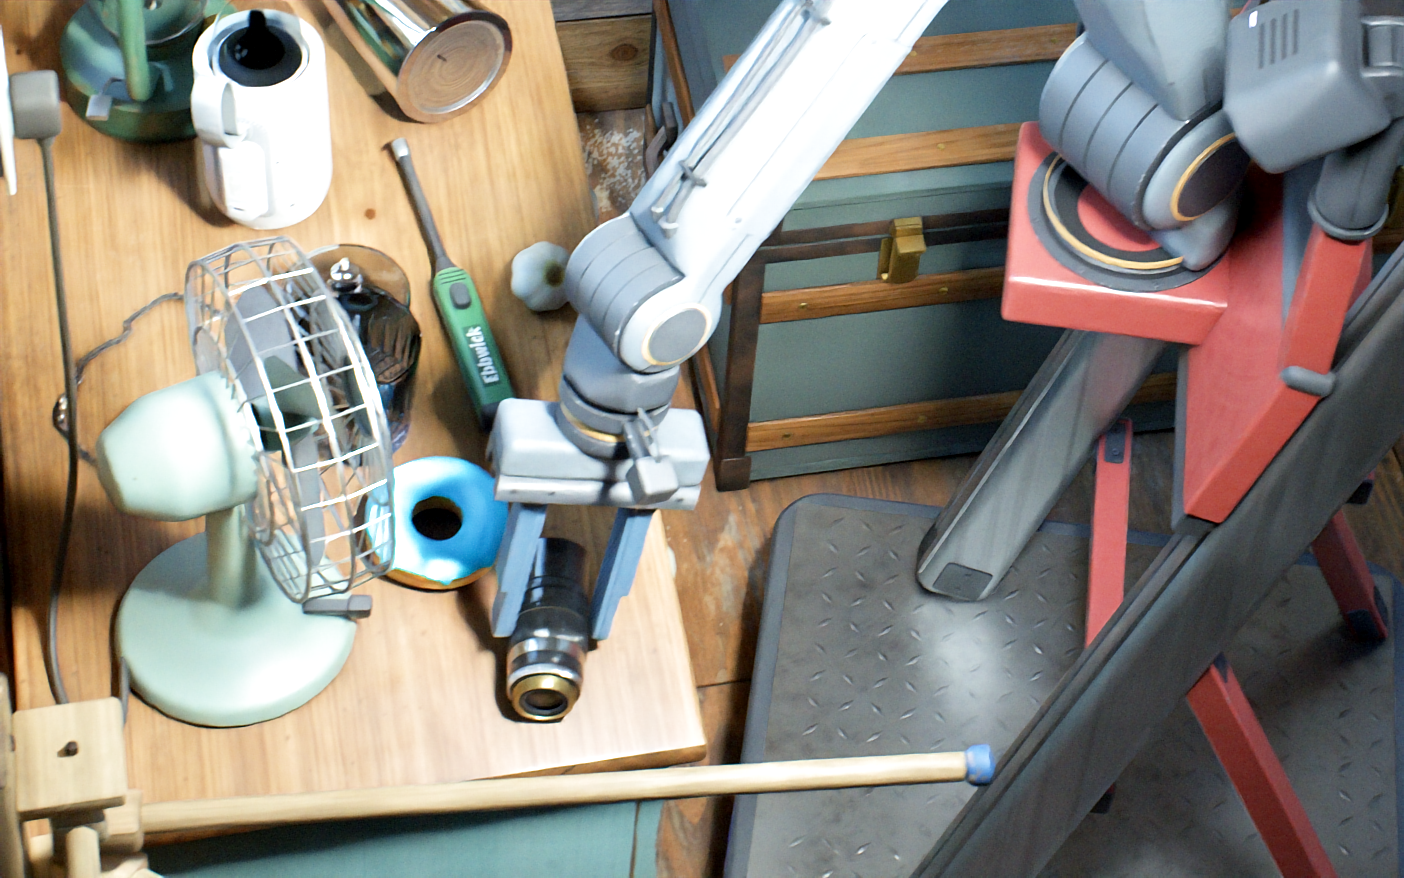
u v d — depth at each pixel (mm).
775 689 3081
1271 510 2416
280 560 2285
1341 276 2237
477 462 2387
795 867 2965
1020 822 2731
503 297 2487
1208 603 2502
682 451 2185
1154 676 2573
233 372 2073
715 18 3291
